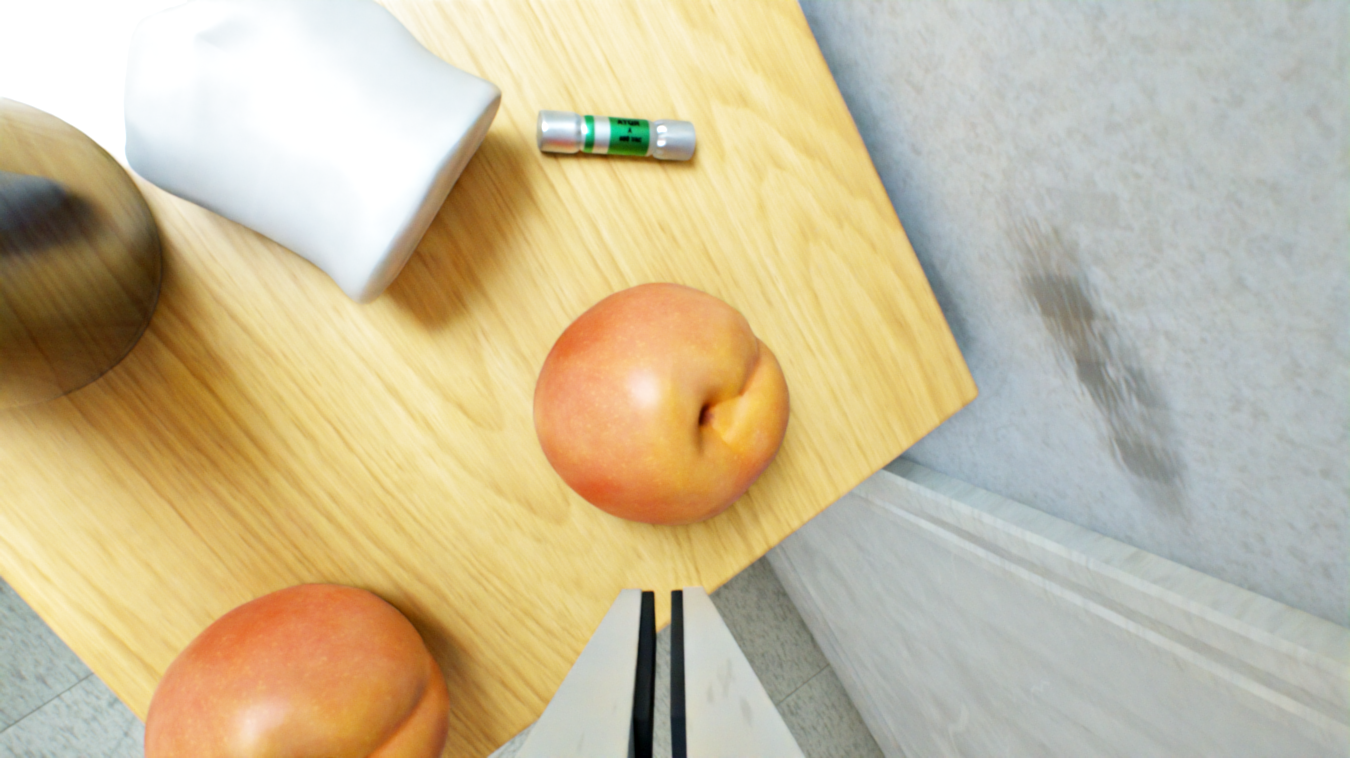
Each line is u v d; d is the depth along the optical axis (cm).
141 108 18.4
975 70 26.4
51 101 23.2
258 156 19.1
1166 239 23.7
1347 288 19.9
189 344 25.1
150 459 25.2
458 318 27.4
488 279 27.6
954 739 85.7
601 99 27.9
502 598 29.3
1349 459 22.6
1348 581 25.2
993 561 45.0
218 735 19.9
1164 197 22.9
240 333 25.5
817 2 31.4
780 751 8.8
